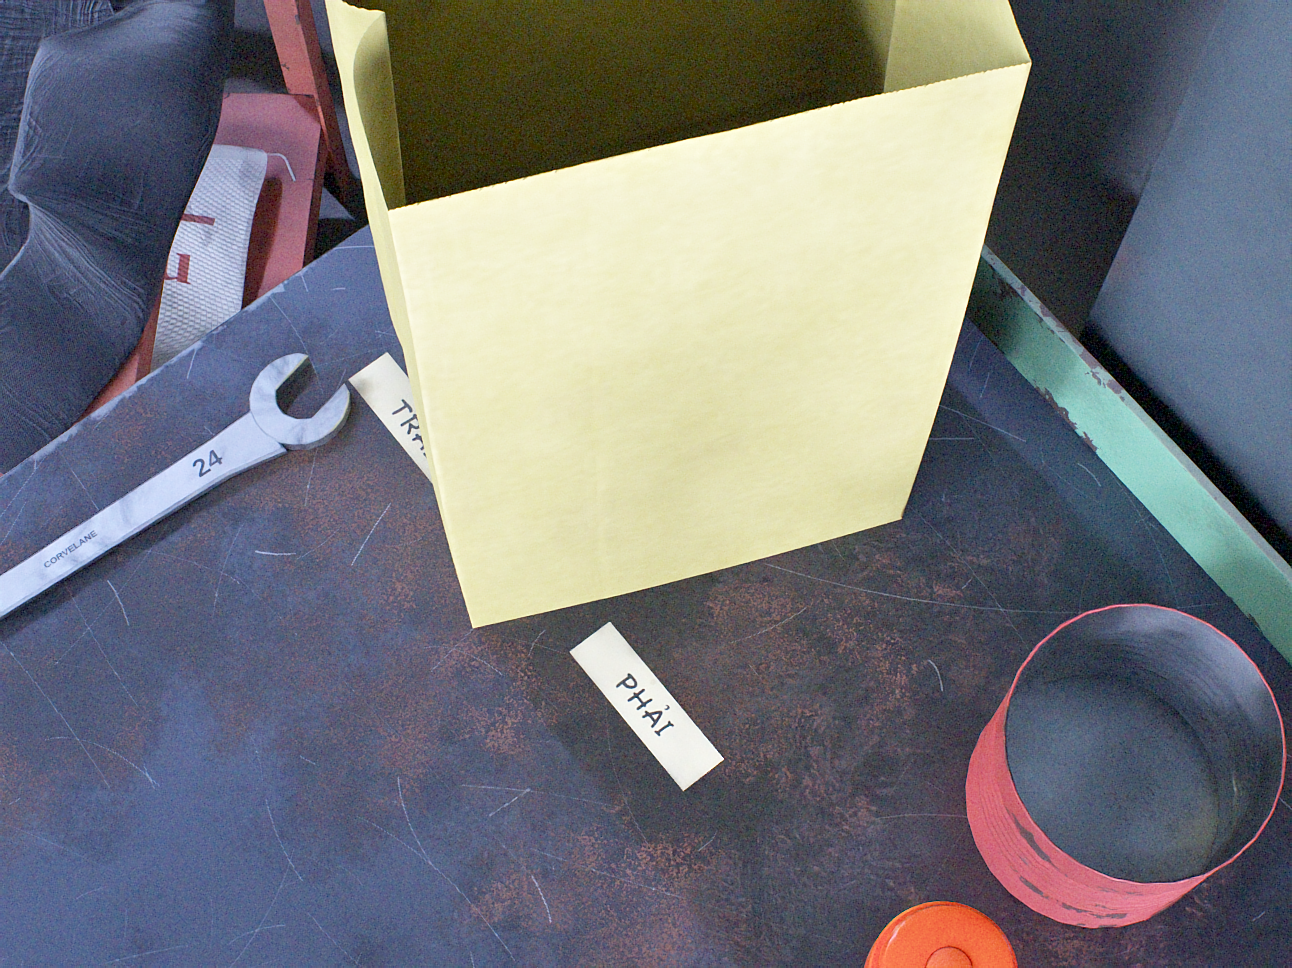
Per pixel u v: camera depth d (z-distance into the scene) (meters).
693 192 0.639
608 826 0.910
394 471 0.978
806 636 0.944
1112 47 0.998
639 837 0.908
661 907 0.896
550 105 0.844
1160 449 0.919
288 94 1.840
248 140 1.821
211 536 0.965
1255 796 0.845
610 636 0.944
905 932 0.603
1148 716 0.924
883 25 0.794
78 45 1.248
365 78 0.646
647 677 0.937
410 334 0.685
